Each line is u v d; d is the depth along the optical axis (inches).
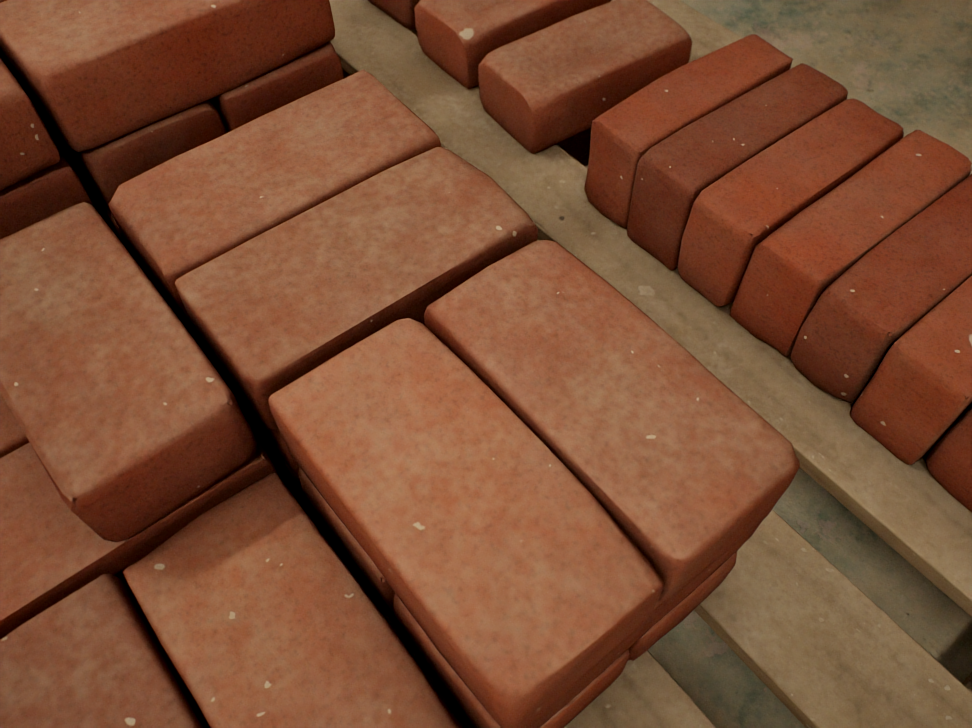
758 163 27.25
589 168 30.61
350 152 22.25
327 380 17.91
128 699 16.53
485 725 16.54
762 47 31.01
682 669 27.24
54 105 20.85
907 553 23.95
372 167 22.02
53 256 20.10
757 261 25.89
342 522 18.50
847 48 47.22
